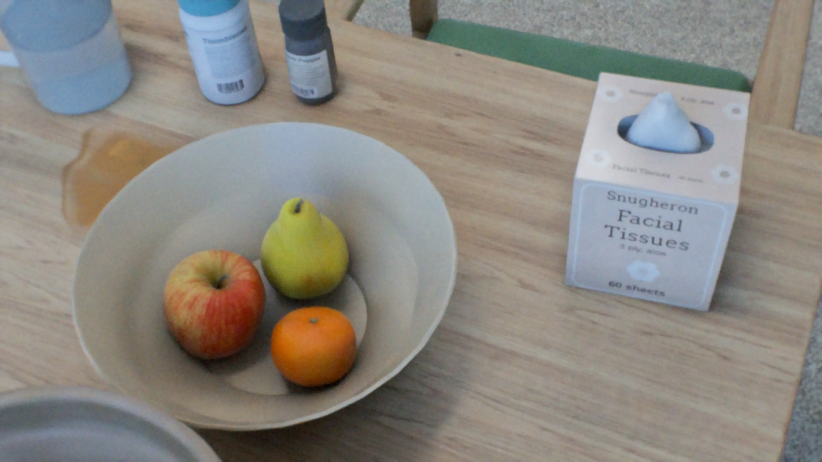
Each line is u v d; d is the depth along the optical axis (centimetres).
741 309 79.3
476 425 74.3
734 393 74.8
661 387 75.4
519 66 98.4
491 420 74.5
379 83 98.0
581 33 216.9
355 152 82.2
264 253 78.0
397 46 101.3
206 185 83.3
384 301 79.5
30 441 64.9
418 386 76.7
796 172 87.9
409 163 79.4
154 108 97.6
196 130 95.4
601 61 143.8
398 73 98.8
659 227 73.5
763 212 85.3
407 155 91.8
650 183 71.3
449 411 75.2
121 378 69.9
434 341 79.1
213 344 74.9
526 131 92.8
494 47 146.8
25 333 81.9
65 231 88.5
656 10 220.2
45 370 79.5
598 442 72.9
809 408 158.3
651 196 71.3
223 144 82.9
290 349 72.8
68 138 95.7
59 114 97.9
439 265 75.2
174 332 75.5
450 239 74.6
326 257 76.9
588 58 144.4
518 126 93.3
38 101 99.2
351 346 74.5
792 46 112.0
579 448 72.7
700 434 72.8
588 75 141.7
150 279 80.2
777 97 107.2
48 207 90.4
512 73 97.8
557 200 87.4
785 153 89.3
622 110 75.9
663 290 78.8
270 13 105.7
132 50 103.3
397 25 222.1
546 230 85.4
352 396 70.8
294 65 93.0
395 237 81.1
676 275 77.0
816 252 82.4
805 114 198.1
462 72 98.3
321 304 81.2
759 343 77.3
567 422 74.1
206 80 95.2
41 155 94.5
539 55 145.2
